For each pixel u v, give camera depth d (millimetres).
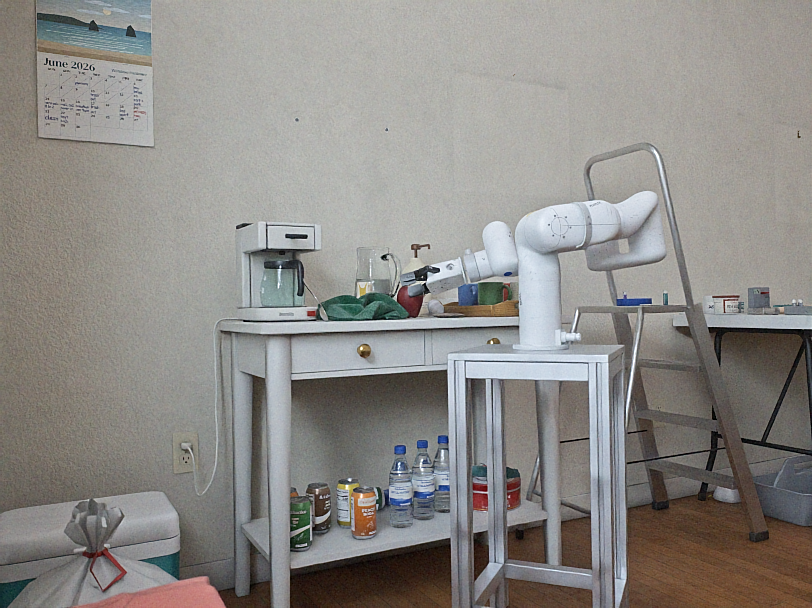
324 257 2125
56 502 1784
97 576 1124
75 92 1808
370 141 2200
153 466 1893
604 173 2648
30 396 1759
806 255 3209
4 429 1732
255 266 1860
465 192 2361
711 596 1866
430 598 1885
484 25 2402
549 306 1546
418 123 2280
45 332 1776
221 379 1979
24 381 1753
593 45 2629
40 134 1770
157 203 1904
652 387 2753
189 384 1938
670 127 2812
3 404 1732
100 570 1133
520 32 2473
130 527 1505
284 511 1612
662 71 2794
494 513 1770
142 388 1882
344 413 2150
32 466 1760
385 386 2216
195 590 608
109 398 1844
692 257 2863
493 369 1467
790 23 3171
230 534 1986
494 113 2418
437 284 1806
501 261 1685
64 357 1795
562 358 1409
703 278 2892
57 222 1791
